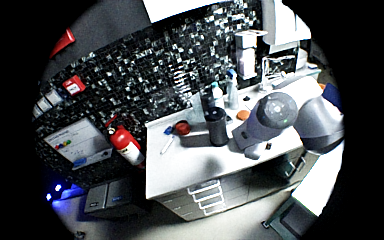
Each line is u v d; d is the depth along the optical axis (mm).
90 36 590
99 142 1020
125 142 882
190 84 874
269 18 624
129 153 936
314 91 239
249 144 372
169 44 698
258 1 613
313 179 509
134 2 543
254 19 678
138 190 1337
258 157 412
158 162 772
